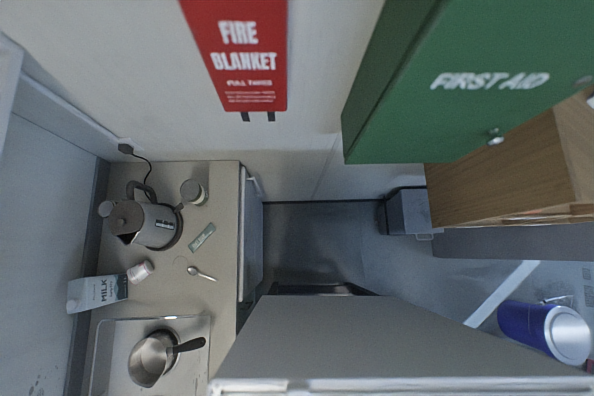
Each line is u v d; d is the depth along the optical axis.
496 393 0.355
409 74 0.335
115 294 0.811
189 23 0.368
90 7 0.379
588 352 1.399
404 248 1.837
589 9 0.251
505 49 0.298
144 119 0.687
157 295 0.880
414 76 0.339
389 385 0.352
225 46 0.410
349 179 1.323
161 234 0.818
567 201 0.468
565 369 0.389
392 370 0.379
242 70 0.464
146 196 0.950
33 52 0.456
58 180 0.758
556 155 0.485
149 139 0.803
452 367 0.391
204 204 0.949
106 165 0.946
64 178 0.779
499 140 0.485
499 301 1.787
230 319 0.874
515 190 0.573
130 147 0.818
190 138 0.806
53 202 0.741
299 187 1.445
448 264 1.826
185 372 0.825
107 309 0.865
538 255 1.065
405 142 0.545
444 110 0.425
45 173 0.718
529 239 1.103
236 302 0.888
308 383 0.349
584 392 0.360
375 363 0.402
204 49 0.414
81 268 0.832
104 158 0.938
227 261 0.913
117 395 0.804
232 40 0.399
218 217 0.945
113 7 0.381
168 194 0.955
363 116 0.498
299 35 0.441
